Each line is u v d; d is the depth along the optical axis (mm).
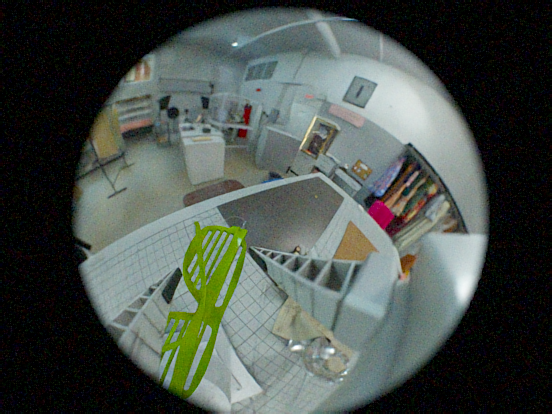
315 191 611
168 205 1028
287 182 554
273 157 2341
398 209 1403
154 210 881
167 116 1815
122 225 505
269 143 2026
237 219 296
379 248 504
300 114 2411
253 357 95
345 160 2292
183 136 999
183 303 118
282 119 2844
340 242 397
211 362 53
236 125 2101
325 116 2040
